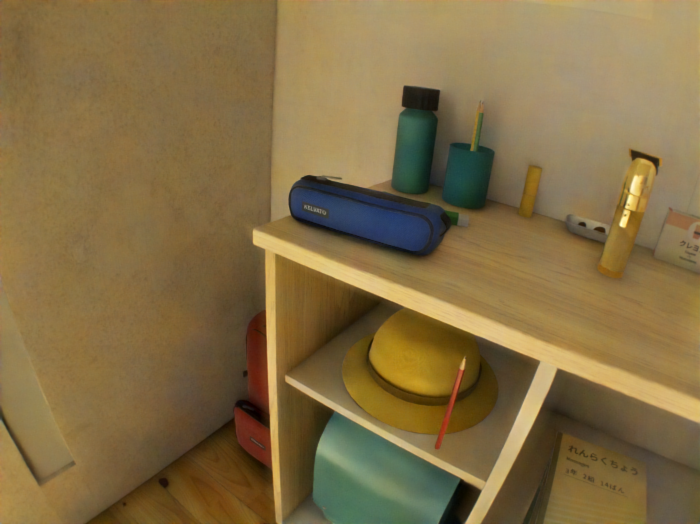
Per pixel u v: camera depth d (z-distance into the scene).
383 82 0.743
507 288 0.414
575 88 0.558
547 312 0.376
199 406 1.016
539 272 0.454
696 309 0.397
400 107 0.741
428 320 0.618
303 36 0.806
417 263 0.451
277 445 0.695
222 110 0.799
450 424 0.555
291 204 0.520
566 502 0.545
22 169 0.520
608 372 0.307
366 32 0.725
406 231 0.449
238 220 0.940
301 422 0.737
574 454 0.630
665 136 0.502
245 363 1.124
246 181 0.921
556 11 0.531
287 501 0.803
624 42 0.492
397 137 0.665
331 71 0.798
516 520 0.533
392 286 0.411
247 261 1.008
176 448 0.985
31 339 0.603
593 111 0.554
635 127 0.524
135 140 0.665
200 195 0.826
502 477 0.435
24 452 0.641
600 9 0.492
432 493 0.620
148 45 0.619
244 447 1.006
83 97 0.562
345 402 0.595
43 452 0.677
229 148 0.848
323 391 0.612
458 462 0.504
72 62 0.527
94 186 0.629
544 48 0.563
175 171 0.757
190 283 0.877
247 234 0.979
